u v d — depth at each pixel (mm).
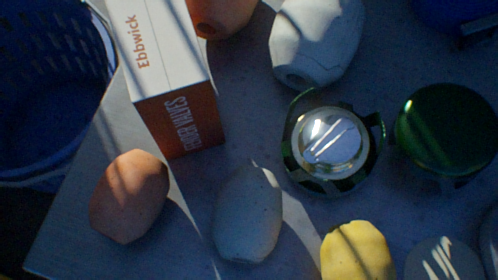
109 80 1209
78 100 1583
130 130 605
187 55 462
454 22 604
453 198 565
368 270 482
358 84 612
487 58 616
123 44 468
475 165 508
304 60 542
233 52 631
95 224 520
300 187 562
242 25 598
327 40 540
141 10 479
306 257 552
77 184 587
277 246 557
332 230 516
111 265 557
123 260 558
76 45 1445
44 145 1542
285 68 556
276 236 520
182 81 455
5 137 1535
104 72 1622
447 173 509
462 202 564
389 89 608
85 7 1273
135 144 599
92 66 1630
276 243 558
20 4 1325
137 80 457
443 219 559
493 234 507
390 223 560
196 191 579
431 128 520
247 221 502
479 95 531
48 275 557
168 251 559
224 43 636
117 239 521
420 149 514
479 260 543
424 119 524
